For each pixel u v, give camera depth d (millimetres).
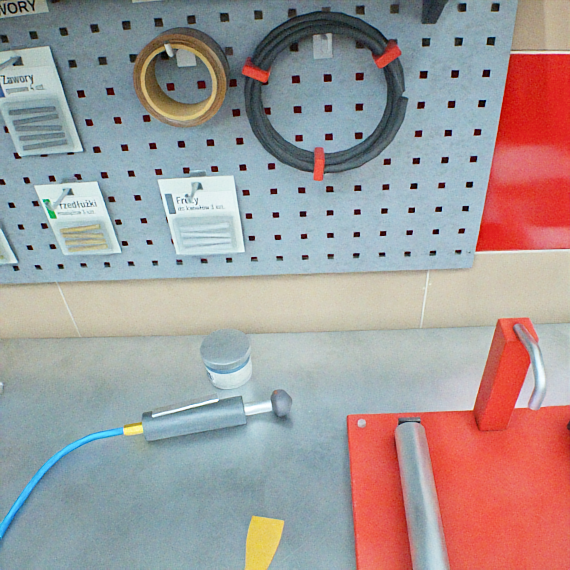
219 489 701
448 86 631
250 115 621
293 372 853
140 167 710
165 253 802
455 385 812
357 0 572
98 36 600
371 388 818
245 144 686
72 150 686
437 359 855
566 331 883
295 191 730
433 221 756
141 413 806
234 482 708
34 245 796
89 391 844
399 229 766
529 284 846
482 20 580
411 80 628
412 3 572
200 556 631
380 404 794
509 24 581
